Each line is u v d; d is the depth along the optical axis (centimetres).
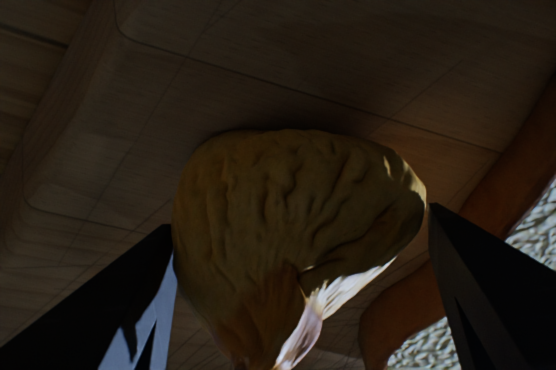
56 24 19.7
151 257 17.5
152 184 19.9
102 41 18.1
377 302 23.3
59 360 14.6
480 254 16.6
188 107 18.7
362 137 20.0
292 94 18.9
